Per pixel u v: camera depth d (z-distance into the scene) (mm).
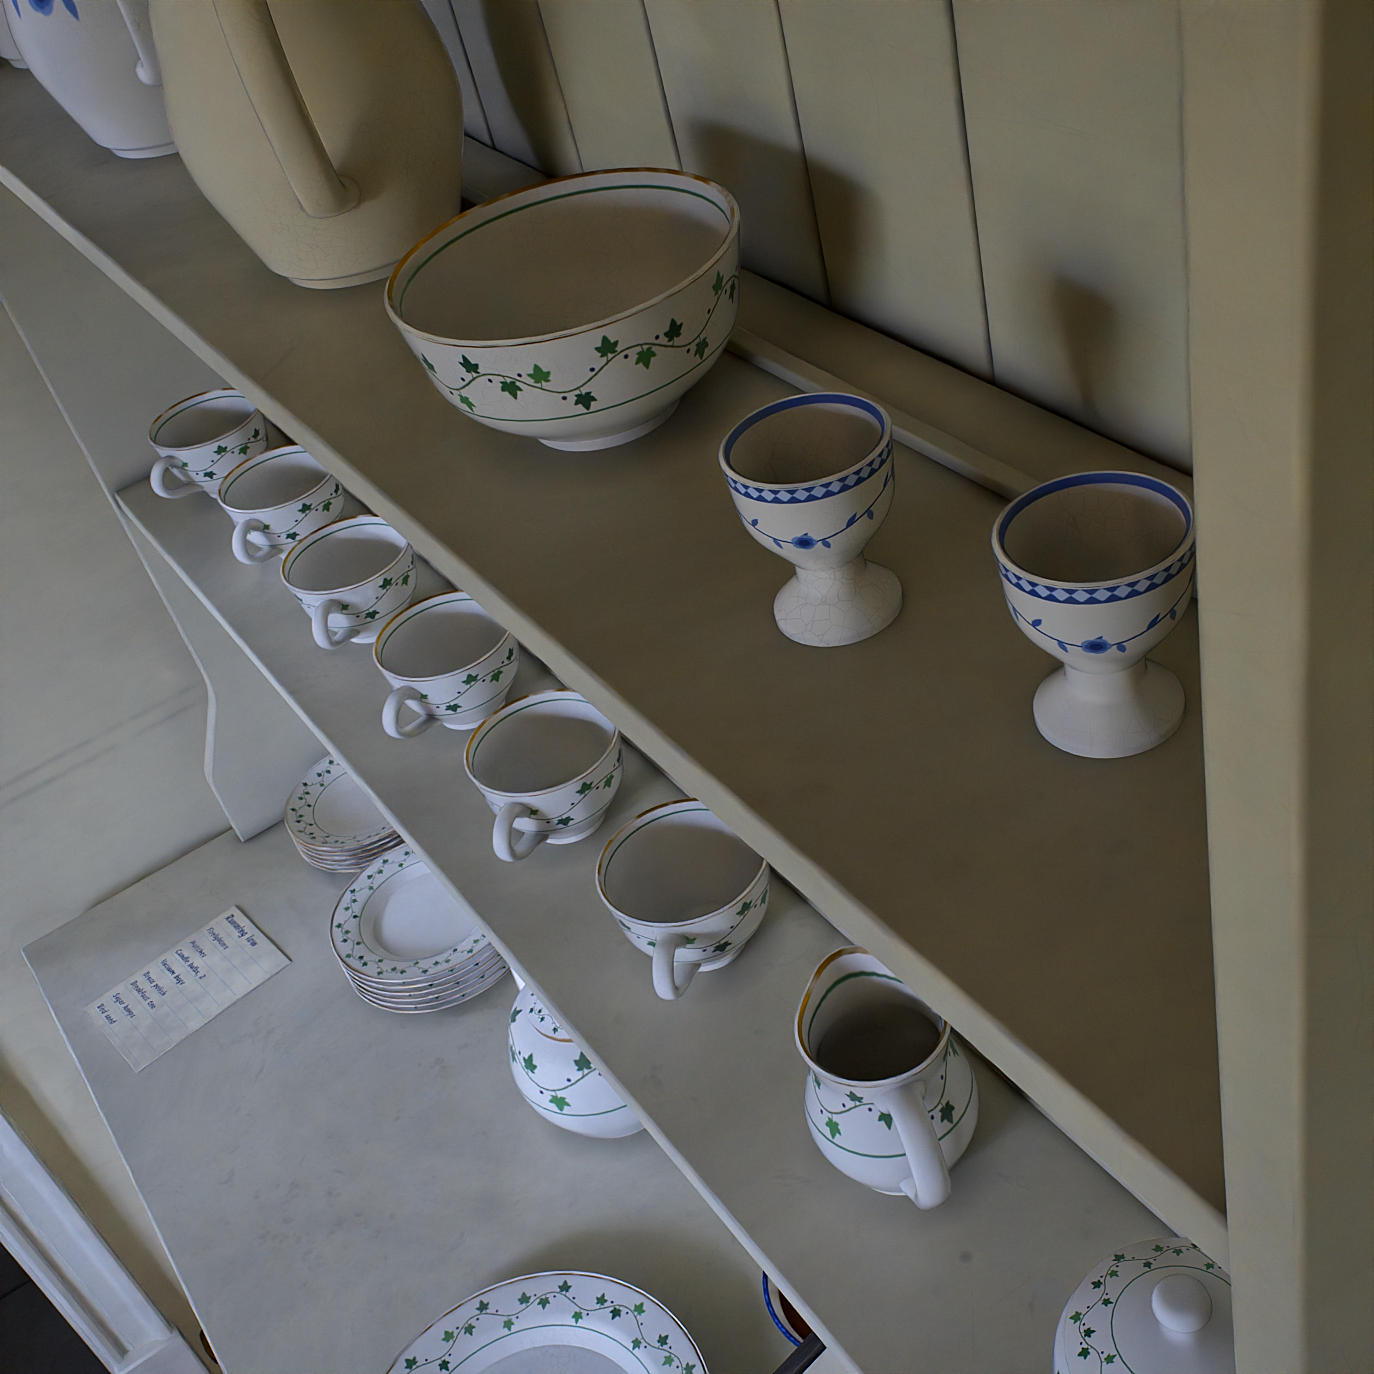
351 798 1576
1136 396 520
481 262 631
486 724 965
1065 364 541
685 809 881
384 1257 1231
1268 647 219
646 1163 1243
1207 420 206
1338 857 243
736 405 604
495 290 636
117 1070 1427
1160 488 415
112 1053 1444
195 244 824
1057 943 389
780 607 500
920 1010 733
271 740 1582
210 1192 1310
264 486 1273
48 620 1483
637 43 669
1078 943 388
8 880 1574
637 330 542
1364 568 213
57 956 1550
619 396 558
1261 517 207
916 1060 773
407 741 1065
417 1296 1201
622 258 640
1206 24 176
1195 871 397
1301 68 169
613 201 630
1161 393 509
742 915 827
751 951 872
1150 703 431
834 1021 741
